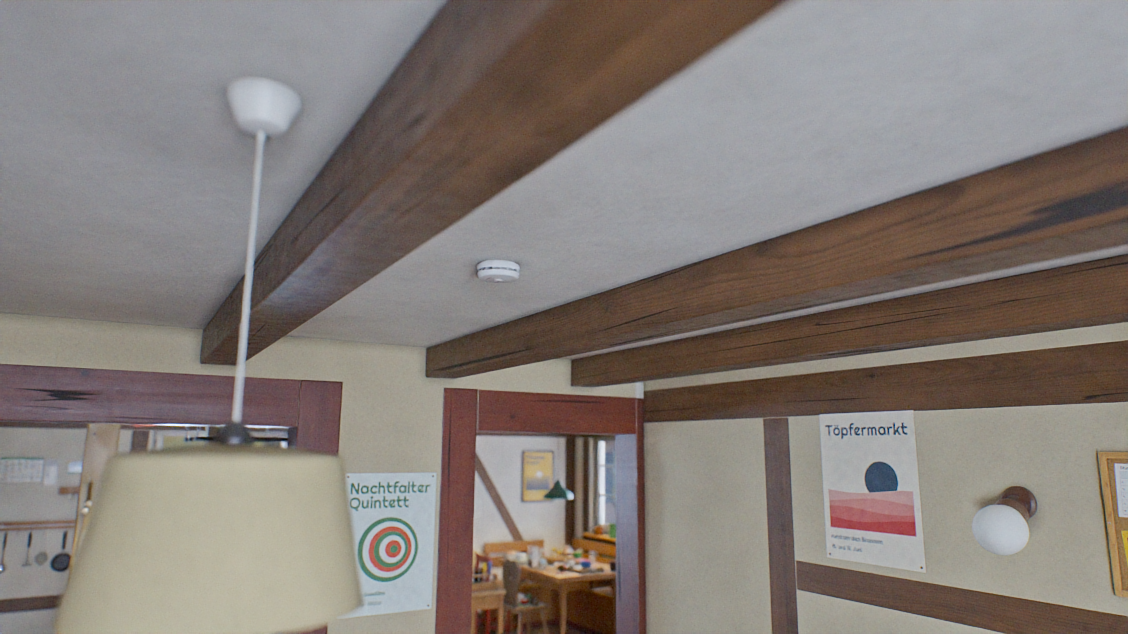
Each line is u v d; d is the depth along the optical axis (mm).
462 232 1598
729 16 557
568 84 663
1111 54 865
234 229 1590
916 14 789
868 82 935
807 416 3060
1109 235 1106
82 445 6576
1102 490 2122
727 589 3354
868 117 1033
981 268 1310
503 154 821
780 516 3129
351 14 798
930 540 2550
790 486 3099
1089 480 2153
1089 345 2186
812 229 1520
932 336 2116
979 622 2379
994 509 2217
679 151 1156
